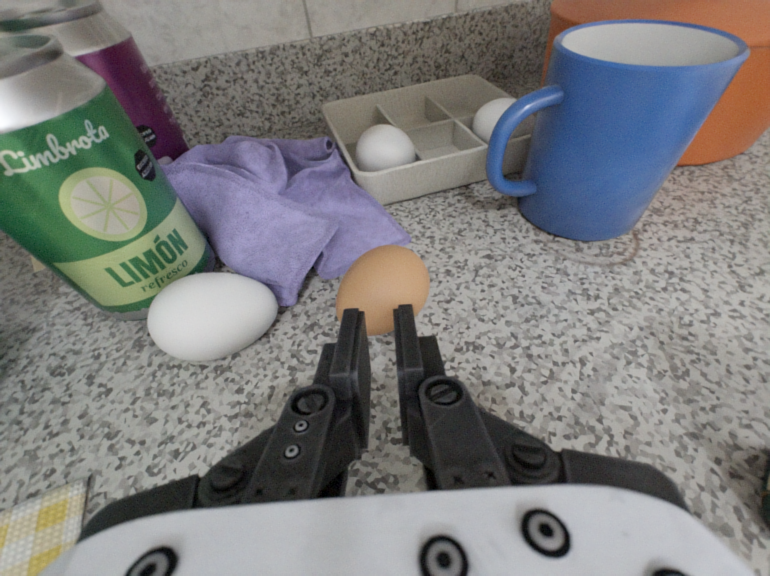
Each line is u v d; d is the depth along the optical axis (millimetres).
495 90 300
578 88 157
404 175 227
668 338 163
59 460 143
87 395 162
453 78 322
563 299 182
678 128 153
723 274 186
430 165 228
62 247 137
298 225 192
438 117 307
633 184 175
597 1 240
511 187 200
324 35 306
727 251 197
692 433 135
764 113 223
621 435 136
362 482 131
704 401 143
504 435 74
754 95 210
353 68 328
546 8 358
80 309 199
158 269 164
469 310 181
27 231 130
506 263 202
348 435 85
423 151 291
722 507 119
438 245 216
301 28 298
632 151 161
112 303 165
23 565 117
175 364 171
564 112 168
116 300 163
